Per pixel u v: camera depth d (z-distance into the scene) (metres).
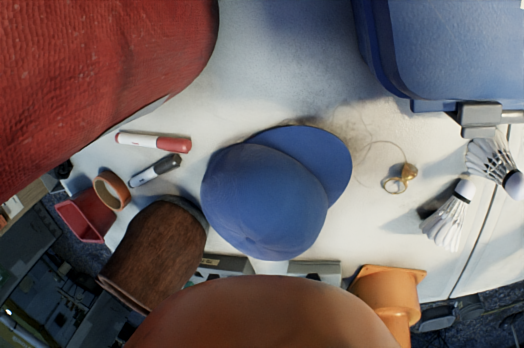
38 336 3.005
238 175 0.227
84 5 0.067
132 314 4.795
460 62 0.076
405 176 0.233
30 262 2.145
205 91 0.252
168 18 0.127
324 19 0.183
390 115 0.217
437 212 0.242
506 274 0.293
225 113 0.262
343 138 0.245
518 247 0.253
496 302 1.443
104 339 2.926
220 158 0.265
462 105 0.104
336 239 0.332
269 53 0.214
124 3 0.089
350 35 0.186
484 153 0.183
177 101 0.267
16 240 2.008
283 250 0.236
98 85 0.095
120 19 0.091
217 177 0.243
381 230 0.303
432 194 0.252
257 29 0.203
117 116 0.131
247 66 0.226
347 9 0.173
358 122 0.231
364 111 0.223
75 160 0.397
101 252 2.668
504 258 0.274
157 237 0.280
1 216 0.619
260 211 0.212
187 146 0.285
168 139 0.287
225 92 0.248
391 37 0.084
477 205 0.240
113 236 0.532
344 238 0.327
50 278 4.133
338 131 0.242
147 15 0.108
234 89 0.244
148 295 0.231
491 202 0.236
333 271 0.341
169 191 0.361
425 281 0.347
